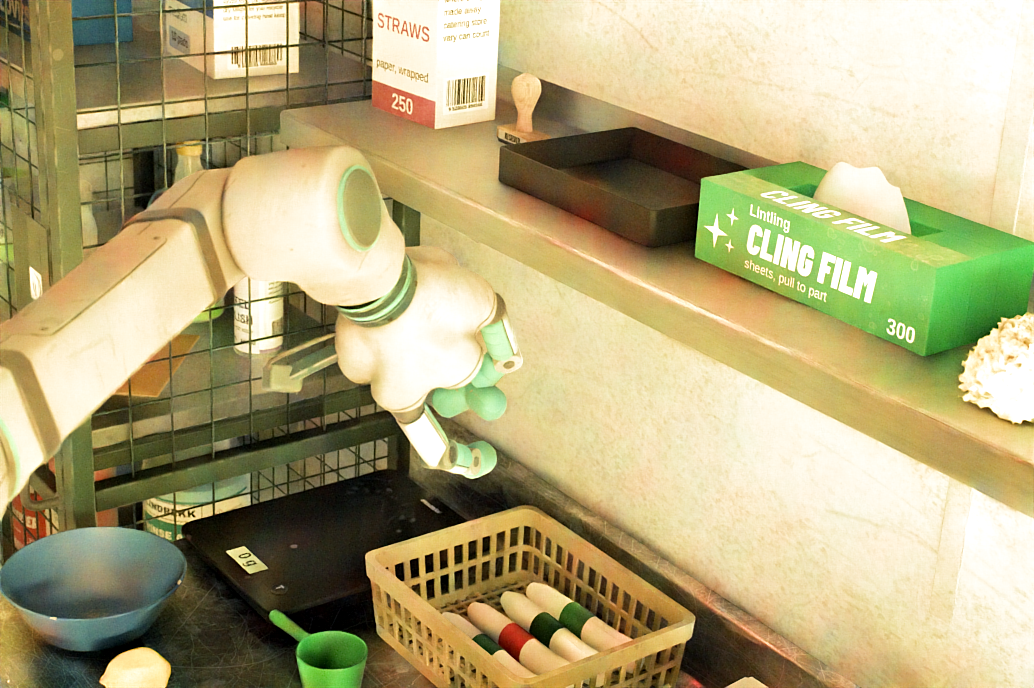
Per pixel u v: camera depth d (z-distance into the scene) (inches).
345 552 75.95
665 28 66.49
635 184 64.08
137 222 39.87
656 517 72.46
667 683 69.26
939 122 55.99
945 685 60.18
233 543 76.26
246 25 74.06
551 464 78.38
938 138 56.14
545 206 61.28
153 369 83.36
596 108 70.78
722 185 54.90
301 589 72.73
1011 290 50.53
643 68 68.02
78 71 77.86
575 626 71.45
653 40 67.21
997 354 45.44
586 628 71.03
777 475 65.61
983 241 50.51
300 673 66.86
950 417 44.96
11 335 34.83
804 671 63.83
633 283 54.56
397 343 43.87
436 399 49.02
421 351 43.91
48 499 77.00
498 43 76.05
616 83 69.60
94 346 35.80
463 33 70.24
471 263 81.05
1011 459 43.02
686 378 69.17
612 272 55.38
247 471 81.15
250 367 79.87
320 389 83.70
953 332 49.44
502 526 75.26
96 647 68.79
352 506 80.16
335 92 78.76
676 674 68.21
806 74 60.62
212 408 79.30
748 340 50.46
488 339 46.76
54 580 72.67
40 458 34.00
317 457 95.41
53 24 68.31
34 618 67.39
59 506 77.37
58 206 70.97
